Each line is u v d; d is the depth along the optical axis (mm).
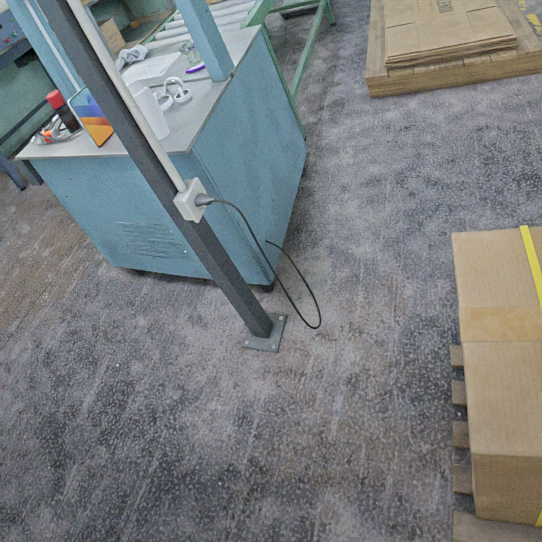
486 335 458
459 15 1941
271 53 1698
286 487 751
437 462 696
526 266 514
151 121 991
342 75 2263
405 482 685
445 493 641
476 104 1640
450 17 1959
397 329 995
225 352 1112
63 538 750
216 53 1147
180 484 817
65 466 919
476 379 419
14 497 862
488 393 400
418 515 624
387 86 1913
